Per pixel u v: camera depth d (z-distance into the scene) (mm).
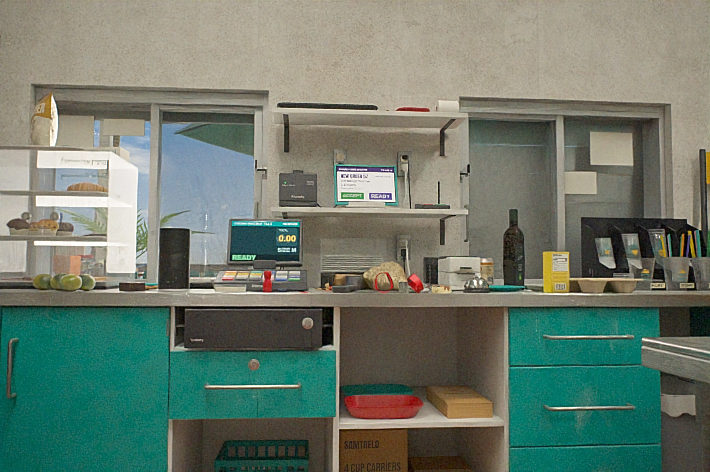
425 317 2482
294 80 2502
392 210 2290
